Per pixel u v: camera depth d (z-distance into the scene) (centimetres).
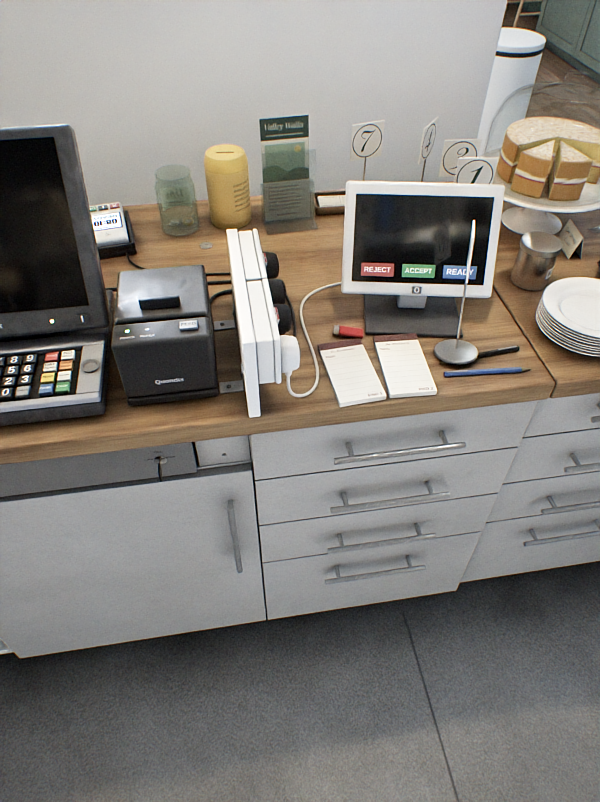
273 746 139.4
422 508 119.6
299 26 125.9
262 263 91.4
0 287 88.0
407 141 147.9
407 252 98.8
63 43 121.4
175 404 90.7
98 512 103.0
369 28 128.3
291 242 123.2
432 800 132.0
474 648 155.4
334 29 127.3
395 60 133.8
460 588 167.1
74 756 137.9
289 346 82.9
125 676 150.3
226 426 89.0
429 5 126.9
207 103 134.1
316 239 124.0
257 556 123.0
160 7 119.6
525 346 100.3
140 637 142.2
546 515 134.5
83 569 115.8
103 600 126.1
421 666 152.2
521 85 307.8
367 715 144.1
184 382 87.9
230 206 122.6
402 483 111.8
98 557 113.5
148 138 137.6
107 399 91.4
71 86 127.3
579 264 117.7
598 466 115.1
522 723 143.0
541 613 162.1
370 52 131.8
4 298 88.7
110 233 118.3
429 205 96.3
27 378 88.1
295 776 135.2
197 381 88.1
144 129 136.1
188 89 131.4
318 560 128.5
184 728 142.0
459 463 110.0
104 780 134.6
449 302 107.6
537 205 112.1
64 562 112.9
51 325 91.3
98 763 136.9
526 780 134.7
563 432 112.1
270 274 99.4
